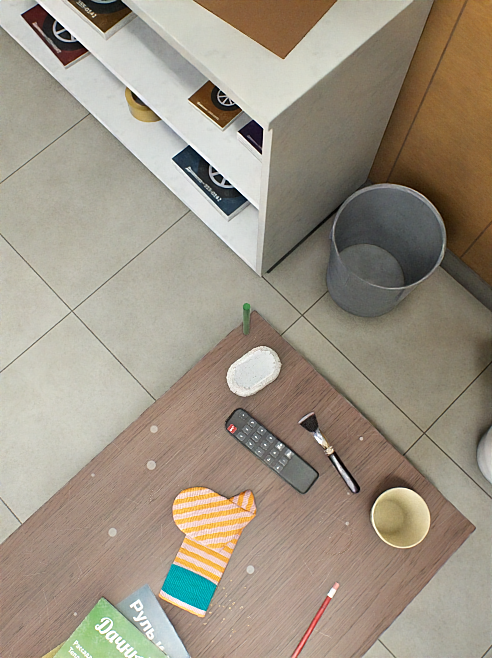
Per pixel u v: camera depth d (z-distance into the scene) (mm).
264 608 956
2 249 1602
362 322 1555
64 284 1576
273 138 956
